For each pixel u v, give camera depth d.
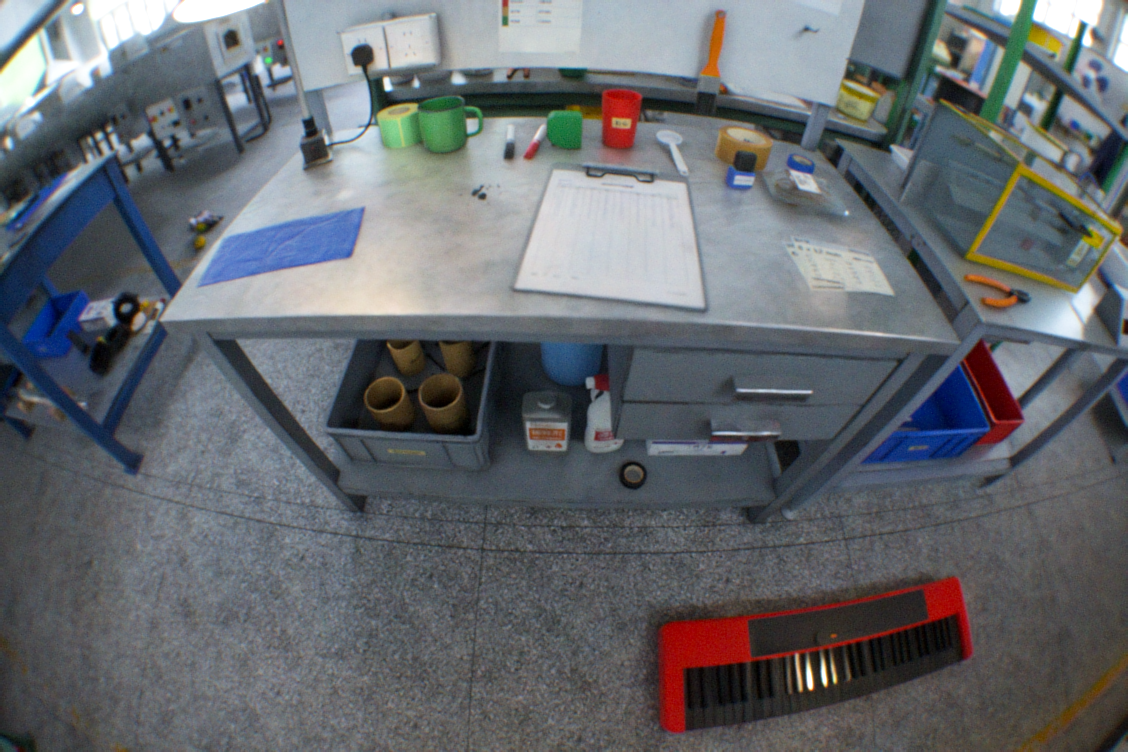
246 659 0.802
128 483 1.040
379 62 0.644
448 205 0.606
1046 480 1.126
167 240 1.927
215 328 0.482
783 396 0.580
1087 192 0.461
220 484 1.088
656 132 0.800
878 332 0.479
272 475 1.125
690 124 2.760
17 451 1.007
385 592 0.961
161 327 1.228
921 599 0.867
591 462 1.005
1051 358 1.560
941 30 4.127
